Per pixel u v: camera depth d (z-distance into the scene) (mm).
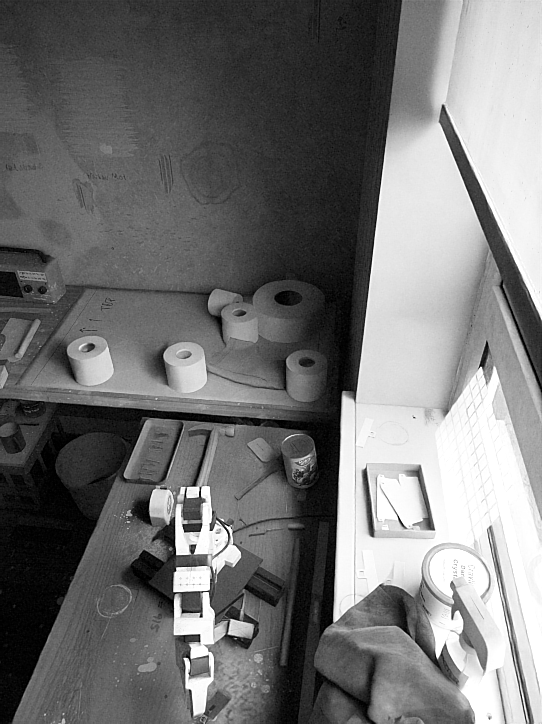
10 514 2184
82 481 2253
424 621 785
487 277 966
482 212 535
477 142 591
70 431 2523
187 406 1523
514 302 424
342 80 1483
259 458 1342
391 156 870
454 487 979
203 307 1874
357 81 1480
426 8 741
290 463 1228
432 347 1091
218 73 1510
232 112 1570
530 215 414
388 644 750
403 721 681
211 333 1757
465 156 627
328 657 772
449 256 965
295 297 1786
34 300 1899
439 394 1165
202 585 832
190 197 1749
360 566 903
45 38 1505
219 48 1470
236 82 1519
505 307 883
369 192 1215
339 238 1775
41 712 919
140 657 988
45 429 2175
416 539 940
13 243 1937
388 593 850
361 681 721
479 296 998
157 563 1087
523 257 424
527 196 423
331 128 1565
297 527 1183
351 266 1833
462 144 656
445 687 691
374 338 1094
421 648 760
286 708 921
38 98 1610
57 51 1523
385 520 967
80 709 923
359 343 1209
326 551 1095
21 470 2042
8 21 1489
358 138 1573
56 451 2282
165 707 924
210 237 1829
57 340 1738
